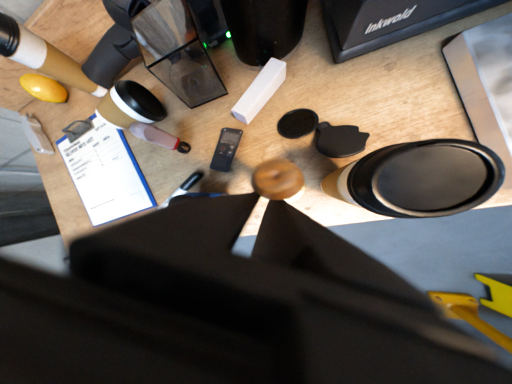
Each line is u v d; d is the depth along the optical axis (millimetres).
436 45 135
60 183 322
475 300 786
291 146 178
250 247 1168
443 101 137
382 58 146
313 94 167
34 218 939
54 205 337
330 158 168
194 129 214
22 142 470
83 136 278
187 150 219
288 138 179
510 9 120
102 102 185
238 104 167
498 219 756
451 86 134
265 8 117
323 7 147
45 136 315
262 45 148
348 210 167
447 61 132
